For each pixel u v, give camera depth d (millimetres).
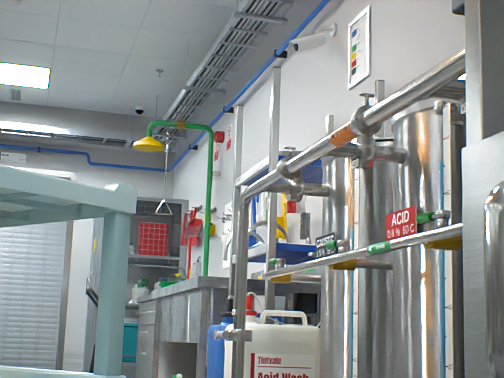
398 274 1938
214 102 6943
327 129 4049
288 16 5051
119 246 1527
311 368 2620
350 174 2348
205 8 5696
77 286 8166
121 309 1516
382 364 2191
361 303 2251
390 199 2268
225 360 2739
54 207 1614
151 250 7578
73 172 8346
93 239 8218
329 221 2406
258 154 5454
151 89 7578
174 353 5131
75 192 1448
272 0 4634
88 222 8304
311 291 3952
